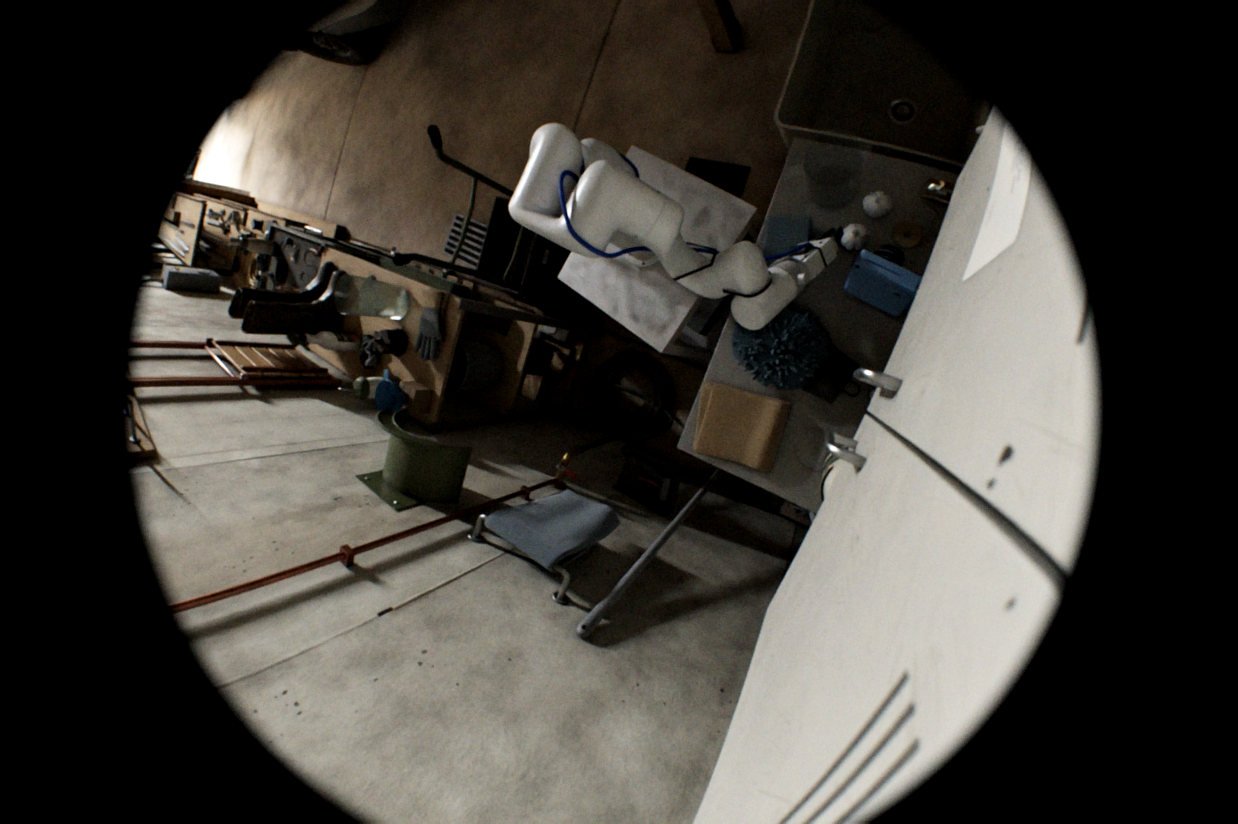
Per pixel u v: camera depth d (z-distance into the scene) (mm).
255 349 1495
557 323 1865
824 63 1104
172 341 1292
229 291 2360
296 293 1644
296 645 573
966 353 191
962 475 140
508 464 1447
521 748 556
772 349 924
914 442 226
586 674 726
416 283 1484
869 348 883
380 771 454
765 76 1740
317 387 1505
